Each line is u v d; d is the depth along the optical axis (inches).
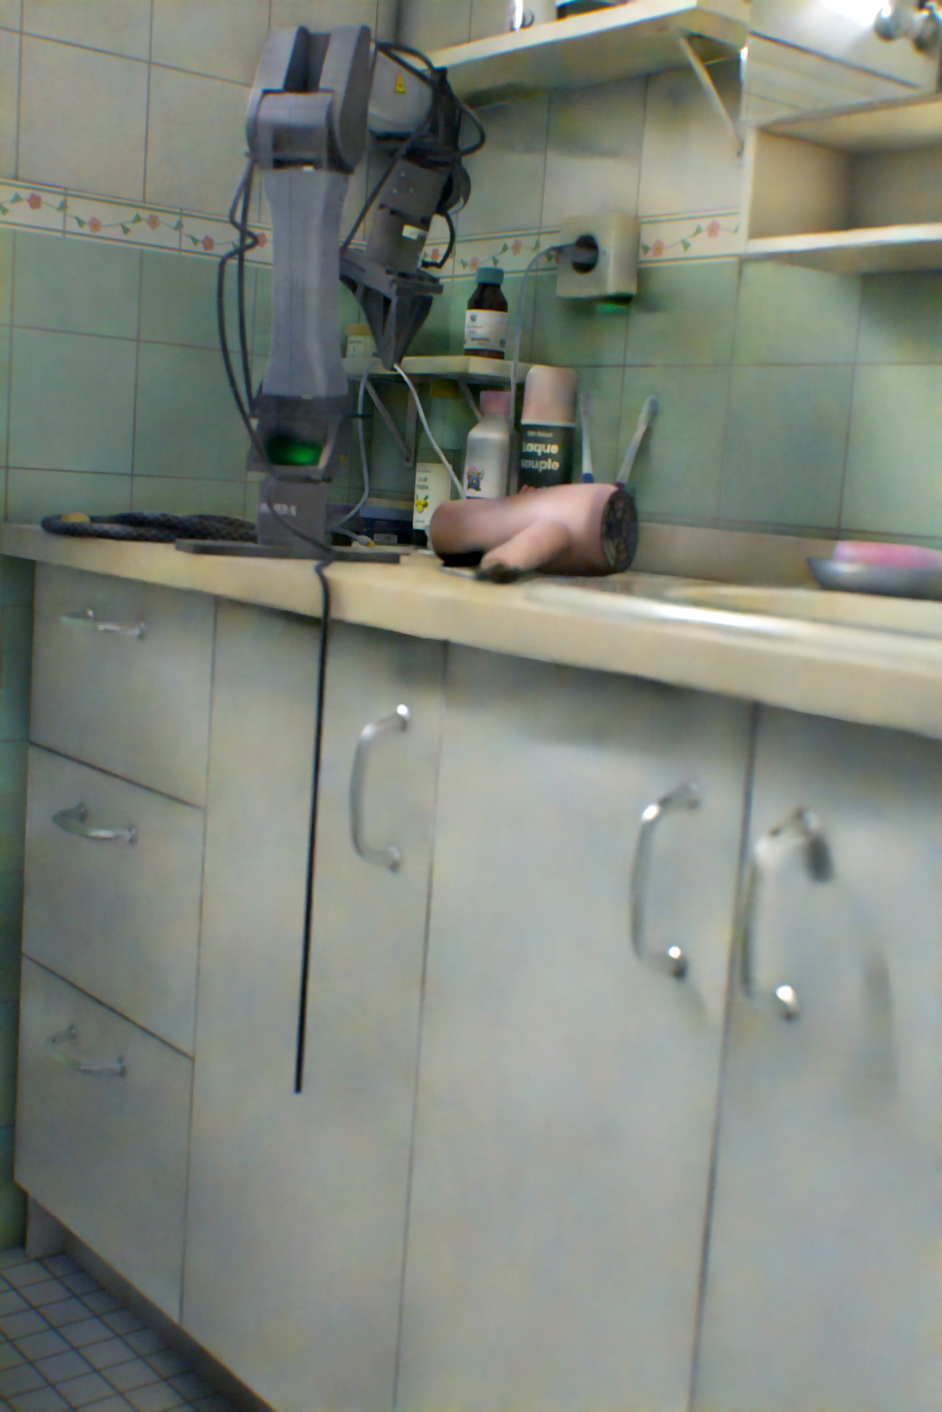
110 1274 73.23
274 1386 58.51
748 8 58.85
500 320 71.60
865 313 59.38
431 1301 51.25
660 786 42.98
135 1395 65.46
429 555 69.24
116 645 66.06
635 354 68.35
